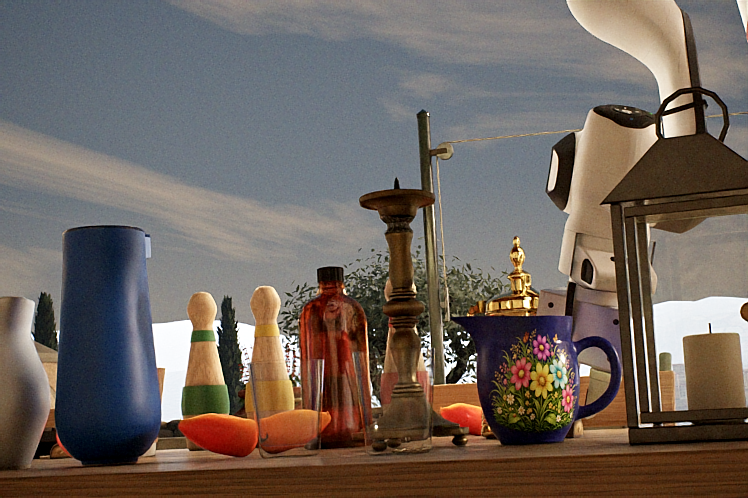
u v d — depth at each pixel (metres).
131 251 1.284
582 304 1.317
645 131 1.271
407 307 1.293
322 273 1.489
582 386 1.821
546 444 1.174
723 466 0.848
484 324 1.222
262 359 1.730
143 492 1.008
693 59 1.407
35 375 1.303
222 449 1.273
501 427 1.207
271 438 1.344
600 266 1.250
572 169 1.334
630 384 1.038
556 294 1.337
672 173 1.035
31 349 1.319
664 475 0.862
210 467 1.033
